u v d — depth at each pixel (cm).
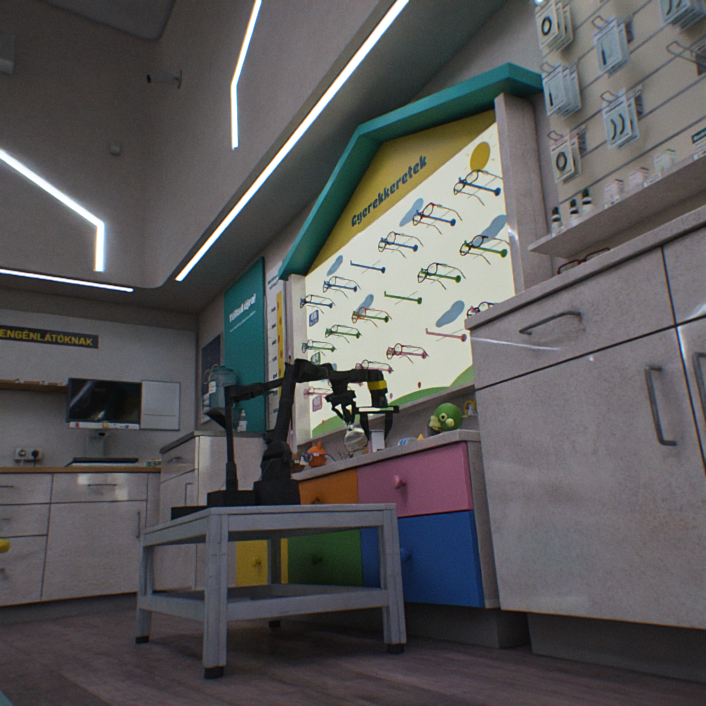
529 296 159.4
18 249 440.6
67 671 176.3
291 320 345.9
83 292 478.1
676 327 131.0
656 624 127.8
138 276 474.0
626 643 139.4
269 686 133.3
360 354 298.4
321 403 325.7
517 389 161.5
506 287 222.0
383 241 261.3
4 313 459.7
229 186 364.9
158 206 490.2
